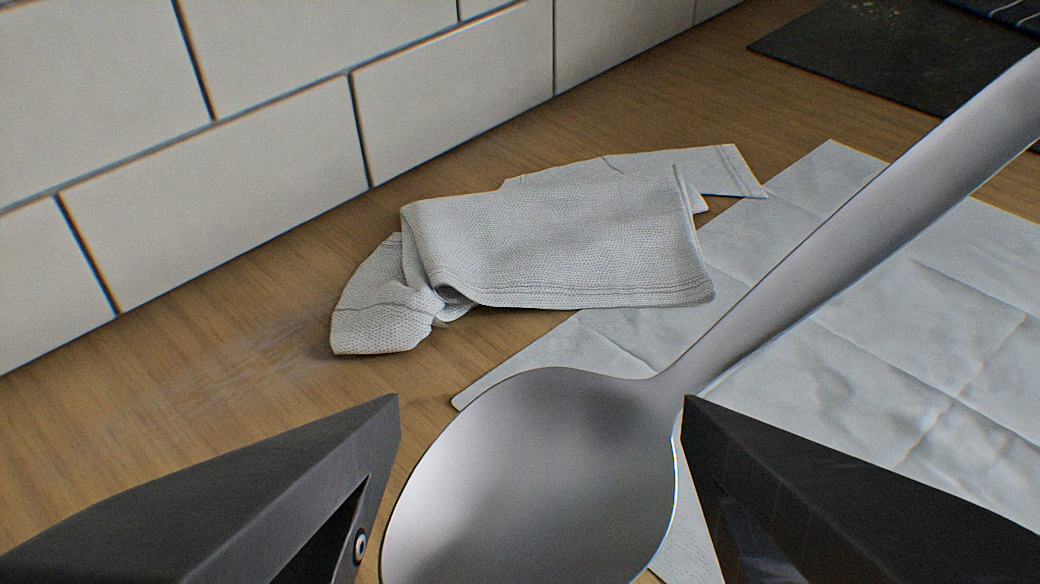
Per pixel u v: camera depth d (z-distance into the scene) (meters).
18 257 0.448
